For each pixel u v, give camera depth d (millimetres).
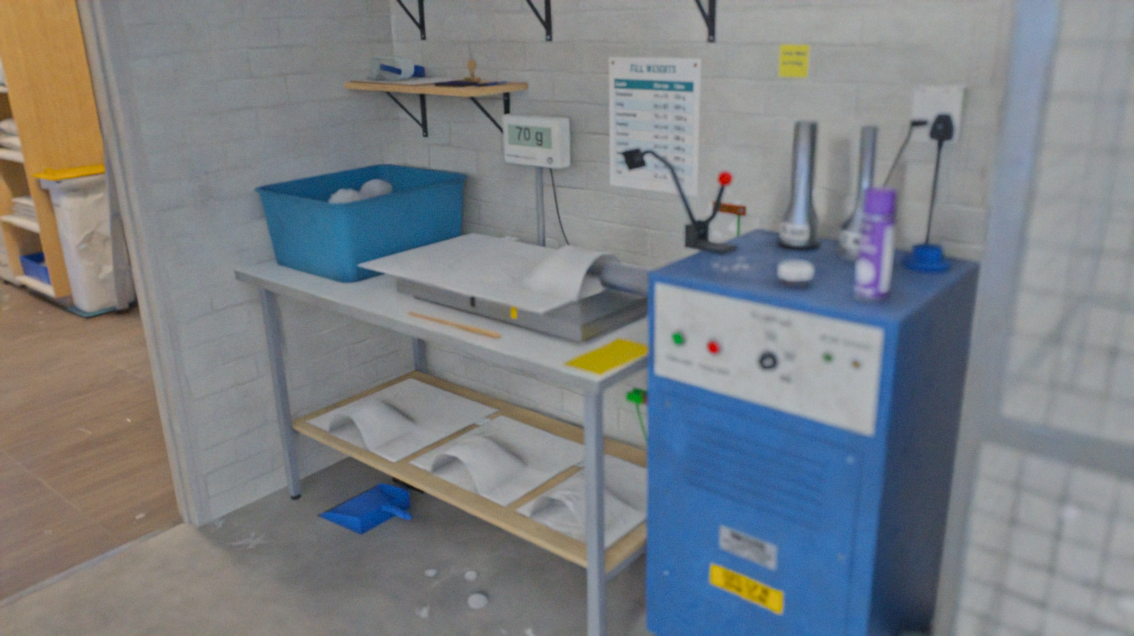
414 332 2212
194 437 2748
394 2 2983
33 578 2586
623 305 2109
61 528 2834
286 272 2670
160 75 2460
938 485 1919
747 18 2187
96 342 4438
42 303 5062
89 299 4797
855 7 2013
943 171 1985
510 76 2738
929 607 2071
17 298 5163
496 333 2089
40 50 4594
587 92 2564
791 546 1770
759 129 2246
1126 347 1843
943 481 1946
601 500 2034
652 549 2028
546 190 2768
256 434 2922
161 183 2520
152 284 2554
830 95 2104
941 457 1894
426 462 2619
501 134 2828
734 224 2364
